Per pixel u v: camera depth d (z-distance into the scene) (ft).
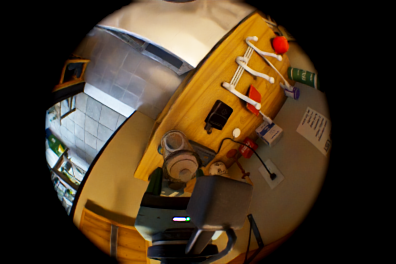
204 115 1.067
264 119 1.197
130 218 0.975
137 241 0.689
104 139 3.899
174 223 0.235
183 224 0.234
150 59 2.639
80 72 1.776
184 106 0.984
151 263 0.482
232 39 0.636
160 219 0.243
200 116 1.067
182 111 1.009
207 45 0.742
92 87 2.536
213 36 0.682
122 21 0.394
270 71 0.830
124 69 2.611
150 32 0.583
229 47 0.690
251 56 0.738
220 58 0.757
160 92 3.350
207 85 0.898
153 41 0.651
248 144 1.252
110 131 3.760
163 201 0.324
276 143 1.090
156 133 1.099
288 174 0.759
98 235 0.402
